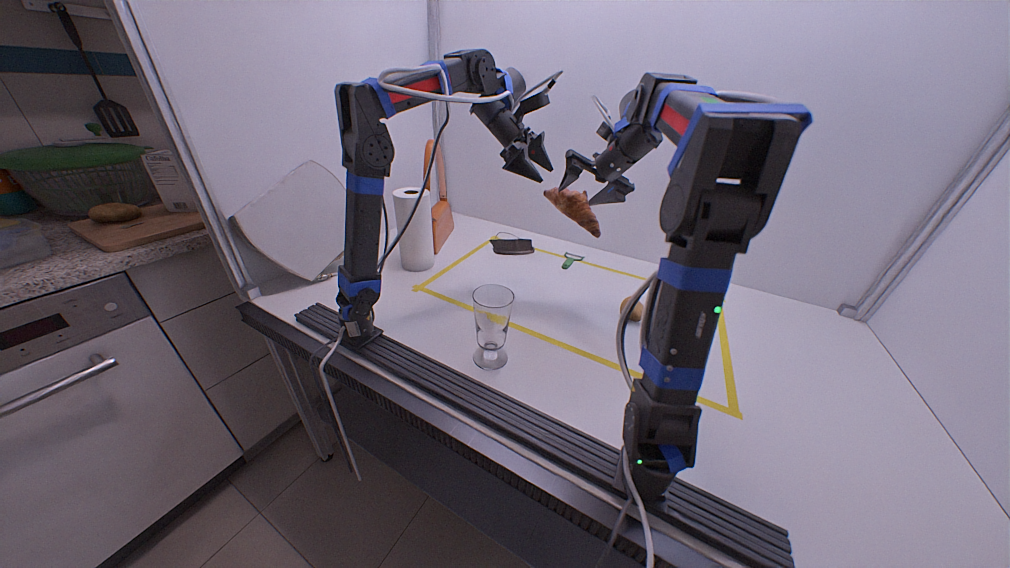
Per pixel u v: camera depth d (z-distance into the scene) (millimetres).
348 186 534
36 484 672
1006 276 549
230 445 1028
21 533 672
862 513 440
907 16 622
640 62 863
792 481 474
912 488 473
